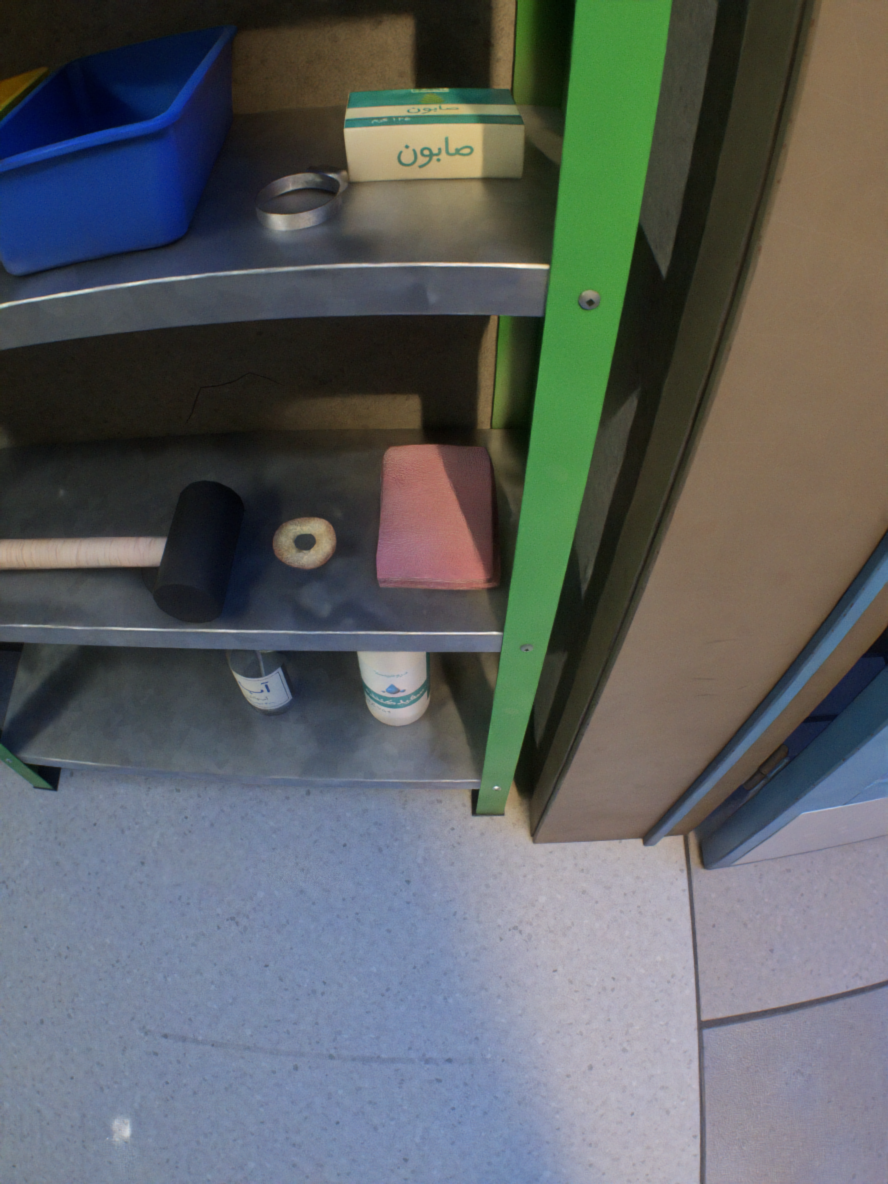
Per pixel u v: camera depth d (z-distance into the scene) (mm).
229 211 327
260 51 375
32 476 635
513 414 645
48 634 554
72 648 896
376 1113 702
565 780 688
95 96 360
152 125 248
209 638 554
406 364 604
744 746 603
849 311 254
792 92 185
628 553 444
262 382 617
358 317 563
